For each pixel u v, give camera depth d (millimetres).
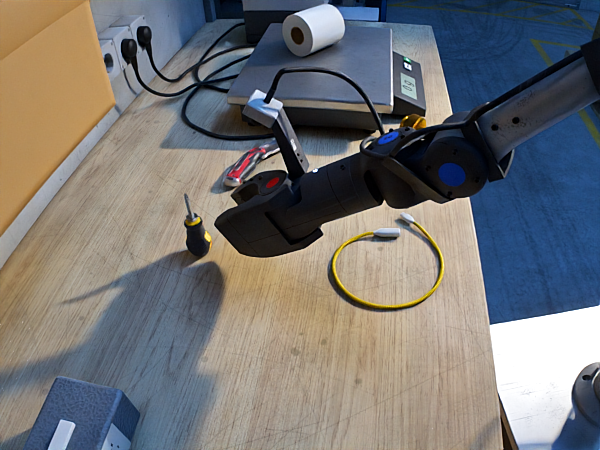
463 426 464
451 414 475
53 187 763
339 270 632
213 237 685
